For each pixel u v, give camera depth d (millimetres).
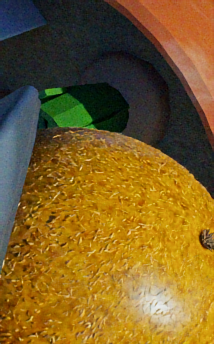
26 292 105
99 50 288
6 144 99
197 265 112
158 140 284
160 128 280
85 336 105
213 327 113
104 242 107
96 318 105
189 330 110
